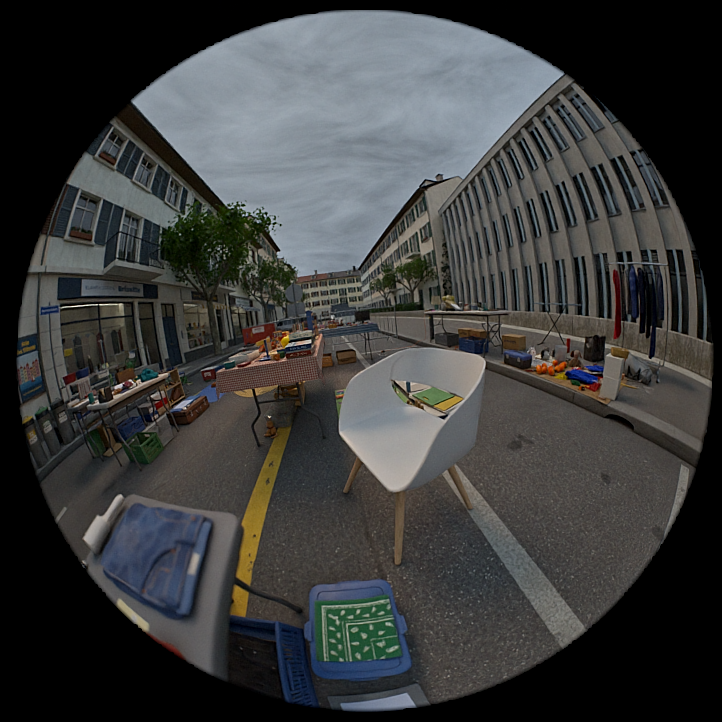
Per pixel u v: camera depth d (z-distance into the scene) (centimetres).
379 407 105.9
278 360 132.4
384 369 103.7
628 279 96.4
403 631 22.2
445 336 408.4
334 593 38.5
